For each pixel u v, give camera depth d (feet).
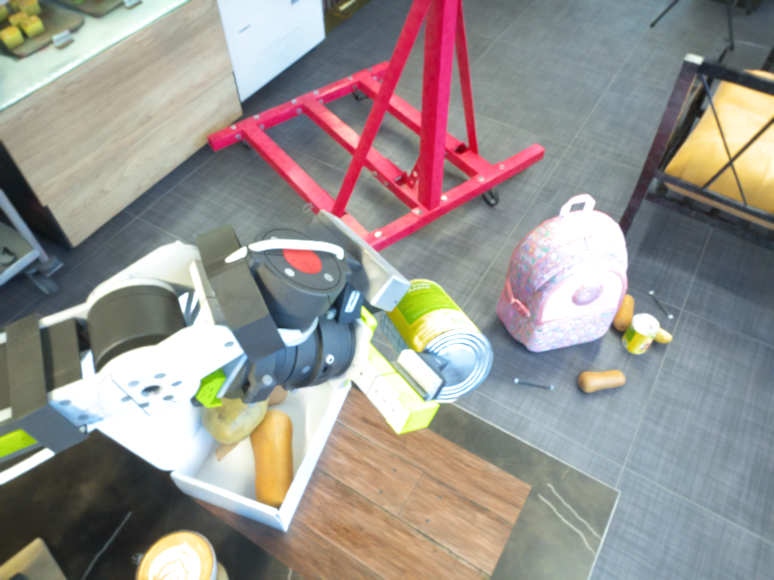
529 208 7.083
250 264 1.103
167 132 7.042
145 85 6.489
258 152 7.304
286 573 2.332
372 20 9.954
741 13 10.018
